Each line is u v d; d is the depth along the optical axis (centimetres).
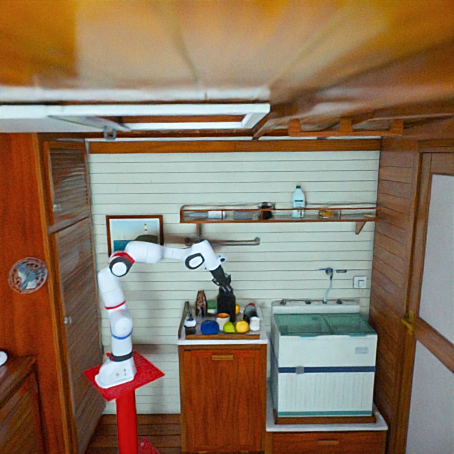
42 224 185.5
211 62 40.3
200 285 258.3
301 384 225.2
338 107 60.6
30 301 192.9
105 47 32.3
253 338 213.3
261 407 224.1
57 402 203.8
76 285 219.9
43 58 36.9
